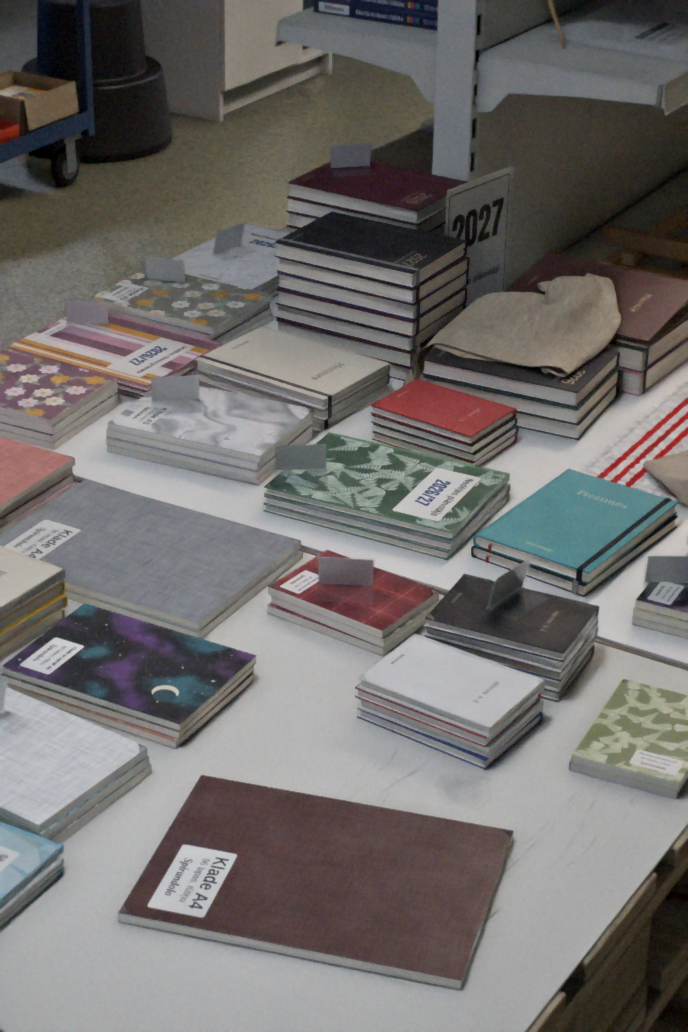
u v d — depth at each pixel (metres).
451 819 1.856
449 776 1.935
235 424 2.523
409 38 2.990
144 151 5.459
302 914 1.733
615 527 2.316
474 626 2.064
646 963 1.925
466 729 1.941
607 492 2.393
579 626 2.067
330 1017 1.636
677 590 2.191
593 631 2.107
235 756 1.959
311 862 1.797
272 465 2.489
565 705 2.047
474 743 1.941
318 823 1.848
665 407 2.672
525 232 3.215
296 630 2.169
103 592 2.195
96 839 1.840
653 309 2.753
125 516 2.351
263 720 2.015
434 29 3.032
